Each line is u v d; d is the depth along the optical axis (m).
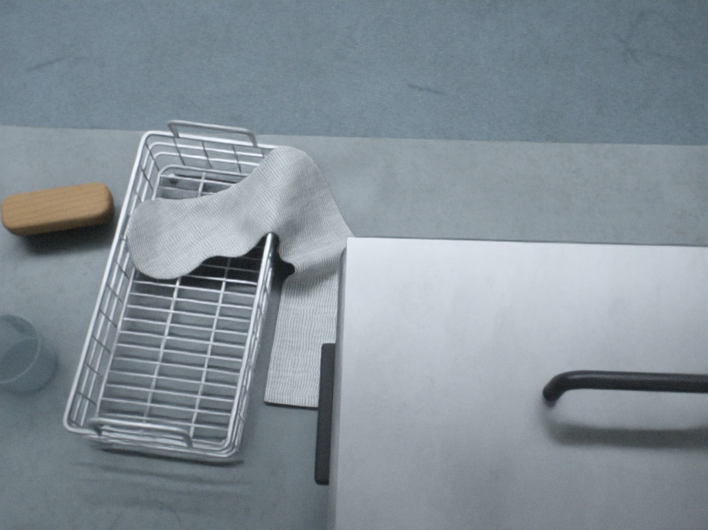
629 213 0.770
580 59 1.913
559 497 0.429
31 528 0.664
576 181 0.783
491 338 0.461
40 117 1.850
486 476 0.433
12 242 0.757
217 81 1.889
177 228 0.747
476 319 0.465
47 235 0.760
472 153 0.794
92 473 0.680
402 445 0.439
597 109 1.863
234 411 0.631
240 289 0.741
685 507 0.428
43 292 0.739
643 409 0.447
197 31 1.940
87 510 0.669
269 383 0.705
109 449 0.687
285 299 0.733
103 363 0.715
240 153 0.737
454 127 1.845
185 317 0.731
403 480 0.432
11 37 1.929
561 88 1.884
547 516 0.426
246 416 0.698
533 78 1.894
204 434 0.692
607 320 0.465
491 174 0.786
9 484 0.677
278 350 0.717
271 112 1.858
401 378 0.452
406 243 0.483
